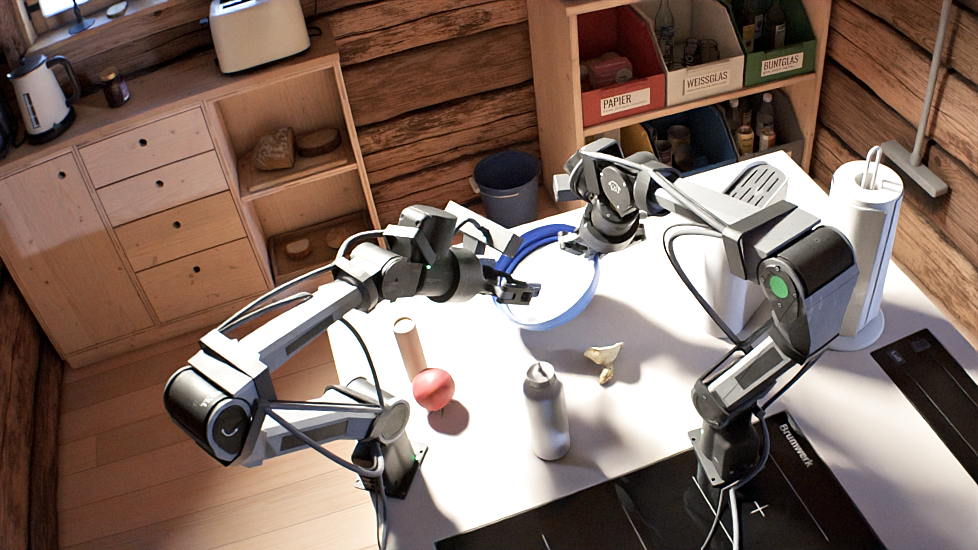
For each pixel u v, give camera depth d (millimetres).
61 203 2008
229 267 2413
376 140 2652
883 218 1081
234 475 2112
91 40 1979
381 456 951
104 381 2354
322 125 2514
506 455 1110
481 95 2742
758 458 1091
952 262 2431
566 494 1062
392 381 1209
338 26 2345
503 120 2817
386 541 1007
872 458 1087
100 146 1975
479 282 1066
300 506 2047
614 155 1029
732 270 829
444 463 1100
